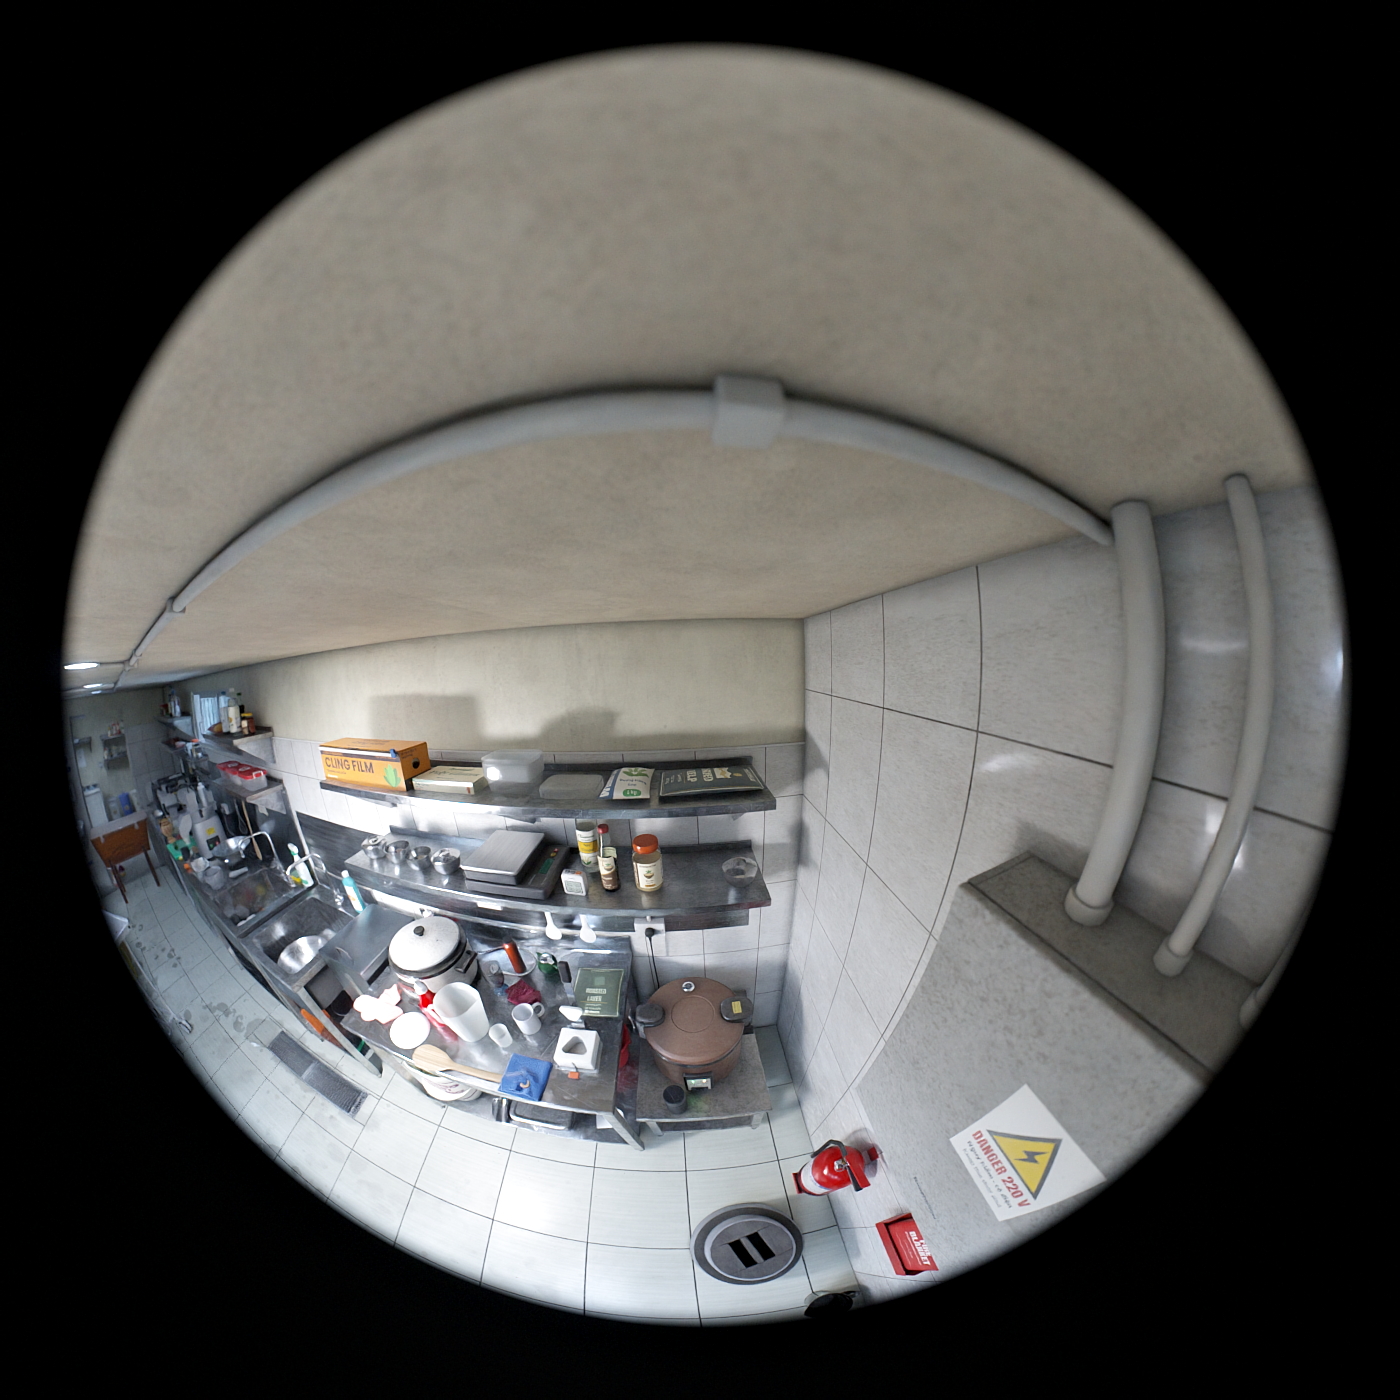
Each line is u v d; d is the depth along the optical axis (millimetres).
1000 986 155
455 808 704
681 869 966
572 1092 449
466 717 974
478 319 57
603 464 178
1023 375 66
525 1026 619
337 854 938
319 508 103
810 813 1022
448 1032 521
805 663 1058
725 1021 794
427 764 832
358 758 693
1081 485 121
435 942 730
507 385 96
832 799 860
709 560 406
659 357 97
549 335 75
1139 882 109
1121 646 164
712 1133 602
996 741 338
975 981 186
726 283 61
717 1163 444
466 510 202
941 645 447
